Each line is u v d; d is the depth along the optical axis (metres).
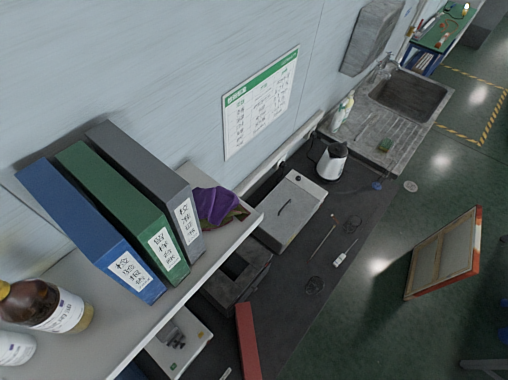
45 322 0.492
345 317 2.058
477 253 1.567
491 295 2.182
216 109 0.872
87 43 0.467
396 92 2.491
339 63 1.526
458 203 2.668
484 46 4.384
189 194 0.488
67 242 0.696
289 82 1.155
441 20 2.995
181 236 0.561
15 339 0.544
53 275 0.686
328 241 1.474
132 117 0.632
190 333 1.128
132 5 0.489
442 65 4.030
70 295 0.555
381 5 1.346
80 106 0.521
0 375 0.569
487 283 2.236
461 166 2.937
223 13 0.665
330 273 1.377
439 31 2.853
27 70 0.423
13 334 0.548
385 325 2.035
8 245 0.570
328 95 1.705
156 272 0.699
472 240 1.634
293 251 1.436
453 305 2.130
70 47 0.451
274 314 1.262
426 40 2.738
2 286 0.413
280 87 1.117
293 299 1.302
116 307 0.650
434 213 2.595
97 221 0.424
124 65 0.543
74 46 0.454
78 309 0.570
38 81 0.443
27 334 0.598
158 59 0.597
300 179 1.516
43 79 0.447
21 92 0.433
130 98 0.598
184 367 1.064
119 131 0.532
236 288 1.085
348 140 1.854
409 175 2.843
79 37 0.453
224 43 0.728
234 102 0.917
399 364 1.898
